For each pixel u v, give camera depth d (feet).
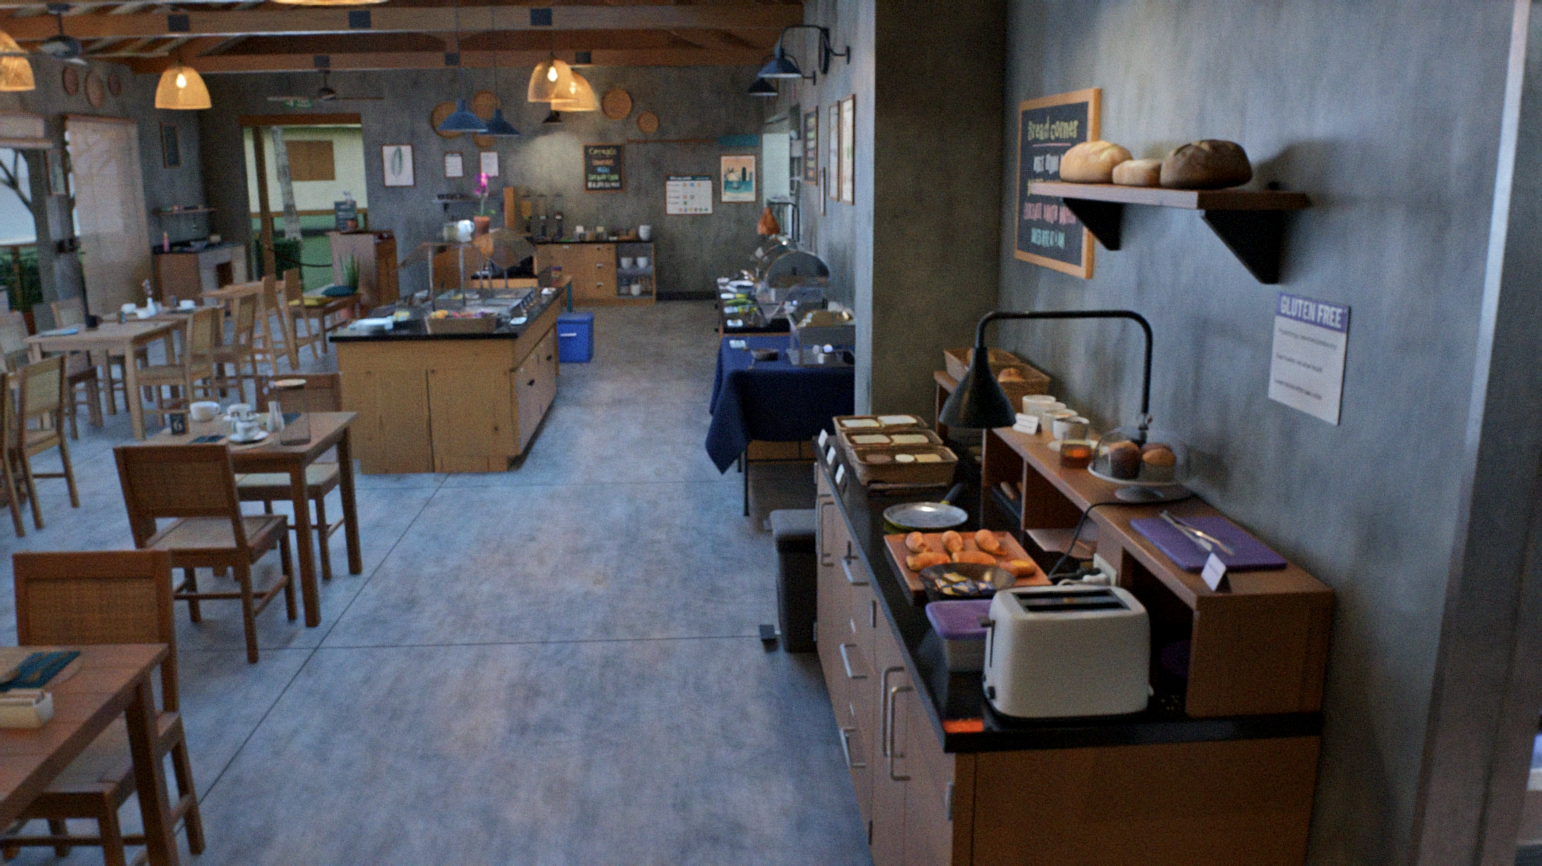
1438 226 5.356
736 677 13.816
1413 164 5.533
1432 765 5.438
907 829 7.891
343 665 14.187
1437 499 5.415
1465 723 5.392
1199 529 7.075
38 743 7.203
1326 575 6.424
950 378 12.615
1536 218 4.864
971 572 8.162
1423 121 5.441
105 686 8.023
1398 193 5.664
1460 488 5.213
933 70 12.780
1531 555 5.176
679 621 15.524
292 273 35.507
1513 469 5.116
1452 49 5.202
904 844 8.019
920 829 7.414
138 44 41.849
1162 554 6.936
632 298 49.877
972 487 11.078
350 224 45.552
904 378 13.537
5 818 6.806
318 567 17.681
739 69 49.628
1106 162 8.617
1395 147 5.675
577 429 26.783
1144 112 8.894
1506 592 5.251
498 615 15.766
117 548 18.587
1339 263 6.223
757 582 16.945
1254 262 6.870
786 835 10.533
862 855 10.211
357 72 48.702
